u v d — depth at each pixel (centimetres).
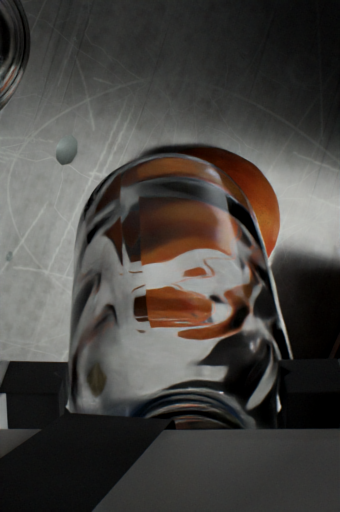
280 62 51.3
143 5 49.6
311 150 52.2
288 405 17.4
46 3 48.6
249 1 50.6
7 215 49.5
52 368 18.9
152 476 13.0
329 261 53.2
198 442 13.7
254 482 12.7
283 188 52.1
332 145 52.4
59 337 50.8
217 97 50.9
